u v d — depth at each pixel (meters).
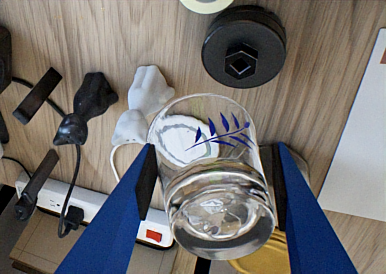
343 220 0.443
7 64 0.513
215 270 1.505
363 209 0.419
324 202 0.438
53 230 0.857
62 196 0.635
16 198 1.042
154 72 0.428
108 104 0.459
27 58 0.520
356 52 0.328
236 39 0.338
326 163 0.409
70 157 0.610
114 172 0.576
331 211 0.444
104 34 0.441
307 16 0.330
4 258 1.049
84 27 0.448
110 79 0.478
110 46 0.448
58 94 0.536
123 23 0.421
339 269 0.085
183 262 1.103
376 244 0.442
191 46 0.401
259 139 0.431
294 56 0.357
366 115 0.355
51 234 0.850
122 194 0.134
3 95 0.591
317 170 0.419
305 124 0.393
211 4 0.345
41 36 0.486
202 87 0.425
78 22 0.448
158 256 0.771
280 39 0.321
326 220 0.099
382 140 0.362
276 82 0.381
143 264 0.762
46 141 0.613
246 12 0.336
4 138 0.648
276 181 0.125
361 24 0.313
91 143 0.567
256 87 0.394
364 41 0.320
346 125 0.371
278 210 0.120
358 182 0.402
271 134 0.420
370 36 0.315
